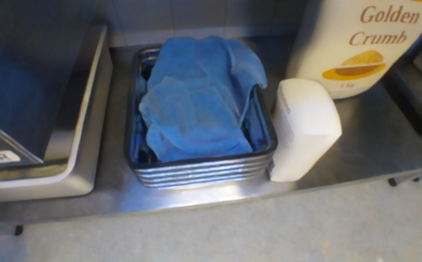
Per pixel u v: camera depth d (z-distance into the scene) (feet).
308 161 1.398
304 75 1.799
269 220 2.095
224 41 1.640
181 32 2.734
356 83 1.928
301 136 1.160
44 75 1.022
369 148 1.894
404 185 2.277
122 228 2.041
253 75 1.449
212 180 1.380
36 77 0.959
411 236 1.977
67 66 1.253
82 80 2.327
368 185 2.284
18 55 0.842
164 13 2.493
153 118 1.336
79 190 1.513
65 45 1.240
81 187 1.494
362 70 1.786
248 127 1.533
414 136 1.972
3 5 0.752
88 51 2.269
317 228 2.049
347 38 1.449
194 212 2.135
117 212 1.583
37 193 1.459
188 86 1.734
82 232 2.009
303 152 1.279
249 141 1.523
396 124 2.049
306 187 1.698
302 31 1.662
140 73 1.592
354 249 1.936
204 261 1.899
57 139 1.912
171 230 2.041
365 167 1.791
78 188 1.476
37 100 0.958
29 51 0.914
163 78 1.751
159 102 1.470
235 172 1.333
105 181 1.712
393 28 1.447
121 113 2.085
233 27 2.765
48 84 1.052
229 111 1.630
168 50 1.613
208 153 1.360
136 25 2.568
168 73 1.737
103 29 2.021
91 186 1.612
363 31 1.426
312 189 1.732
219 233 2.030
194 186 1.605
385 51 1.624
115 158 1.823
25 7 0.886
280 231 2.039
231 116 1.612
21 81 0.857
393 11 1.347
